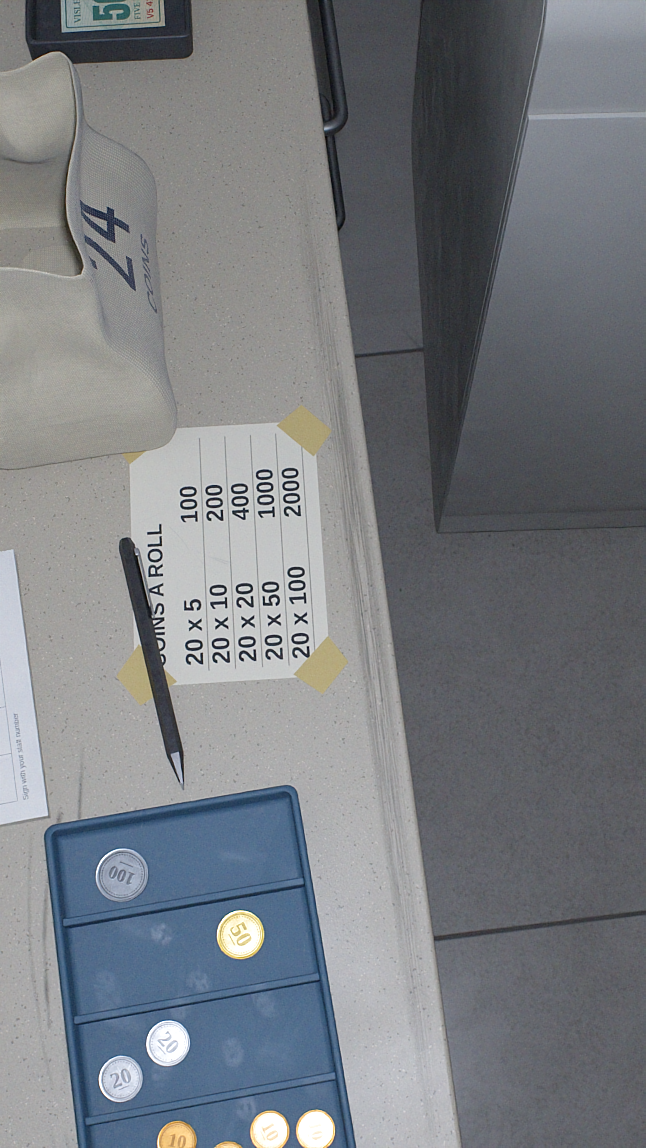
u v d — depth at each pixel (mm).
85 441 801
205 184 882
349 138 1784
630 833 1528
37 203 859
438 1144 717
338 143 1781
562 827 1529
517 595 1607
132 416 782
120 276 771
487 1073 1453
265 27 918
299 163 888
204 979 735
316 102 902
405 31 1833
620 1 809
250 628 797
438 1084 726
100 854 753
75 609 799
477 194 1139
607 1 809
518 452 1365
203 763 774
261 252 869
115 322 752
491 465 1392
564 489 1458
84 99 899
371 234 1743
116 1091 716
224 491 821
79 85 741
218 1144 709
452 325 1355
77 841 755
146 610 792
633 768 1550
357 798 769
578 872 1515
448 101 1326
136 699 783
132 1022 728
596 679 1579
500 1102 1444
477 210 1143
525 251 1030
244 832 758
